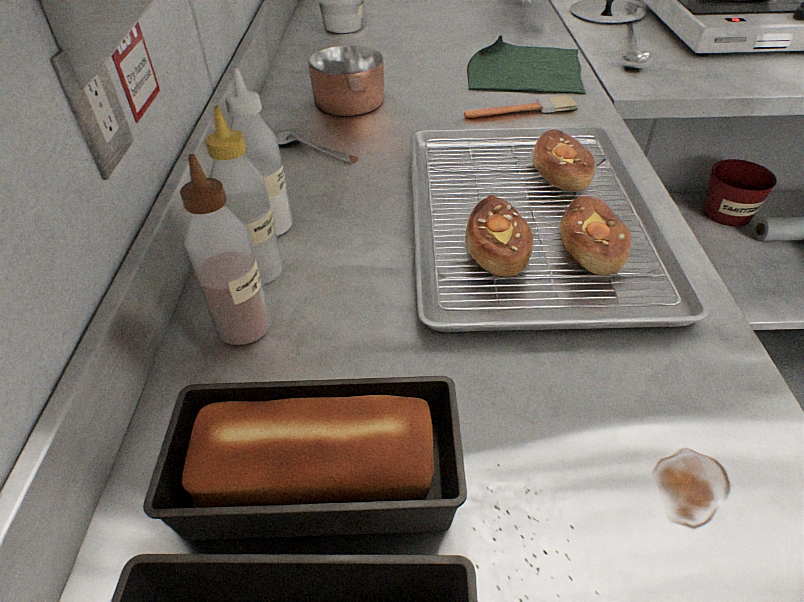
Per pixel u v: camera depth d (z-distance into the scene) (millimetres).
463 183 887
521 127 969
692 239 780
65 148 522
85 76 530
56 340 502
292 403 500
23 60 466
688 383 604
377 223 821
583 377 612
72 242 529
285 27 1402
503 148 963
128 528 502
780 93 1100
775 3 1262
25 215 464
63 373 511
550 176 830
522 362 629
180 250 721
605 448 550
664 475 527
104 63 533
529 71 1194
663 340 648
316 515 455
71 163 530
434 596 440
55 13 492
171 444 488
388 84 1167
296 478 454
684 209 1956
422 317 648
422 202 847
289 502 473
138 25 668
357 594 440
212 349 653
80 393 495
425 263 745
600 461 540
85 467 499
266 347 653
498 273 685
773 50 1215
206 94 899
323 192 883
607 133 948
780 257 1763
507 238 704
